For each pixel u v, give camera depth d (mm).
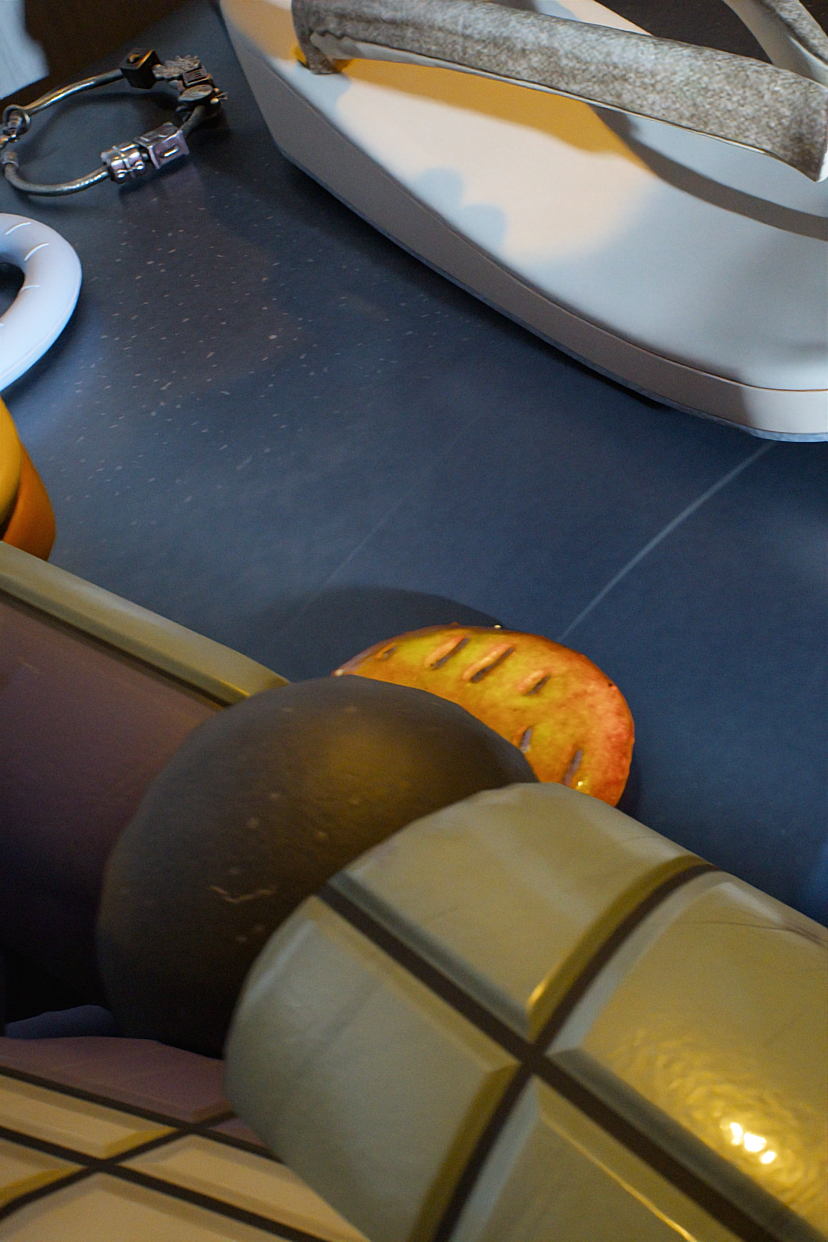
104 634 66
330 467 264
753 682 217
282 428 274
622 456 255
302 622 237
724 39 362
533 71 246
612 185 276
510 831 54
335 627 235
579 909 50
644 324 249
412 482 258
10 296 322
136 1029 58
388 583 241
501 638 217
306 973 50
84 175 358
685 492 247
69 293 303
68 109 387
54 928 61
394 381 279
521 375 275
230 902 55
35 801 61
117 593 248
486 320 289
